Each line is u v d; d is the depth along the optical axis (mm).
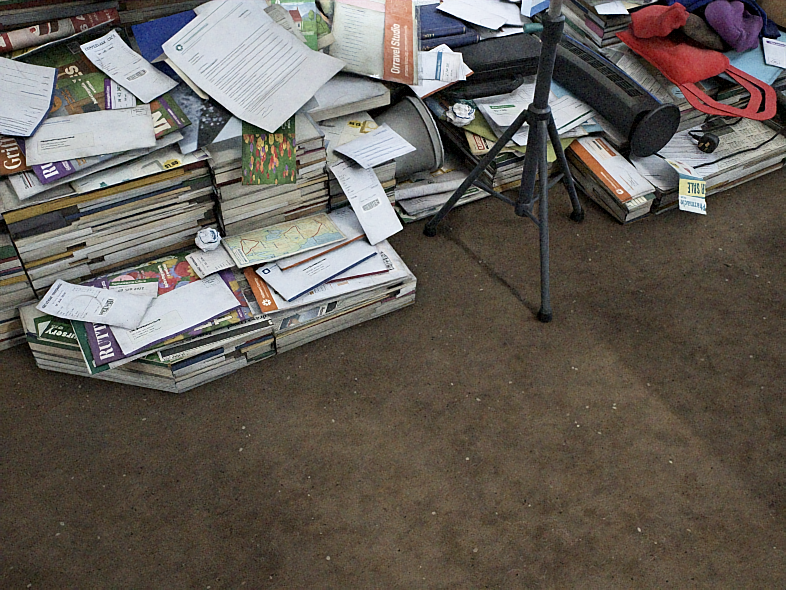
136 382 1418
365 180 1583
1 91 1420
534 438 1347
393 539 1207
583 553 1194
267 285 1482
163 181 1429
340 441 1339
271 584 1153
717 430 1364
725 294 1615
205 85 1465
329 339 1511
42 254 1401
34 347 1410
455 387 1428
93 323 1387
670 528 1226
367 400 1404
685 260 1691
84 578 1156
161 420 1367
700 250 1716
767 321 1559
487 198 1845
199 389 1418
